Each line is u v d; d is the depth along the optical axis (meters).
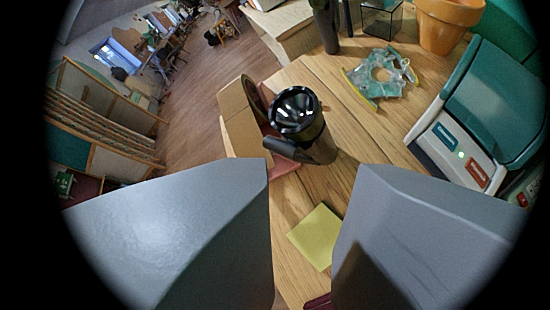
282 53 0.696
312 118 0.101
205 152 1.387
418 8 0.172
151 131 1.939
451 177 0.105
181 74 2.966
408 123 0.195
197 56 3.007
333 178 0.205
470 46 0.091
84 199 0.599
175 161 1.551
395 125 0.203
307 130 0.106
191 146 1.531
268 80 0.352
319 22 0.249
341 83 0.273
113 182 1.123
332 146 0.172
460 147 0.102
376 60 0.263
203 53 2.888
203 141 1.475
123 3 2.019
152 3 4.137
